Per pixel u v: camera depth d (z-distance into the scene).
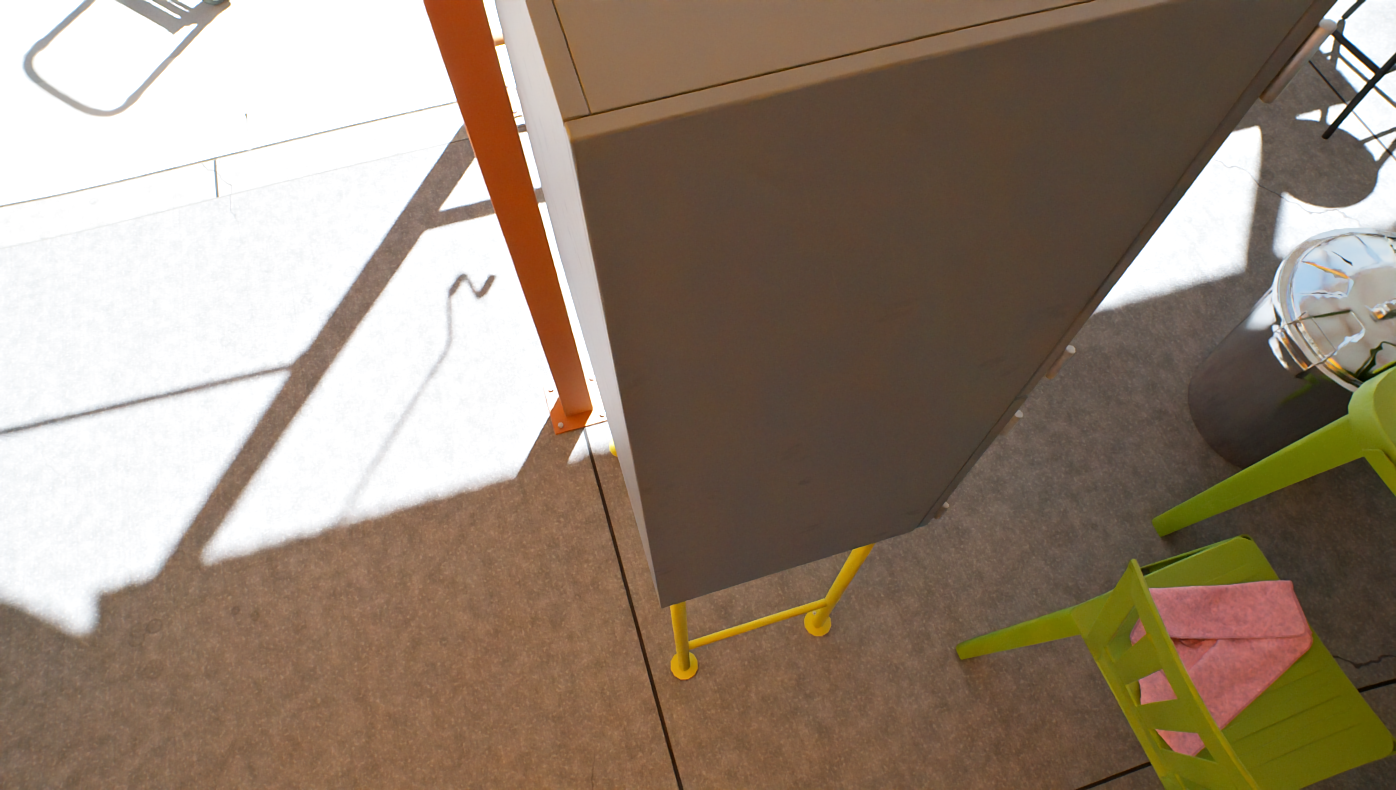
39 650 1.910
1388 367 1.448
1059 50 0.398
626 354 0.527
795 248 0.479
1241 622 1.492
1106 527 2.031
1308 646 1.478
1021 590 1.968
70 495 2.063
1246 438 1.993
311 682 1.882
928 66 0.382
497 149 1.291
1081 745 1.827
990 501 2.058
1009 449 2.114
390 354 2.226
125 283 2.318
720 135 0.380
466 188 2.452
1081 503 2.056
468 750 1.824
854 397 0.704
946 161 0.450
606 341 0.540
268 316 2.274
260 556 2.001
